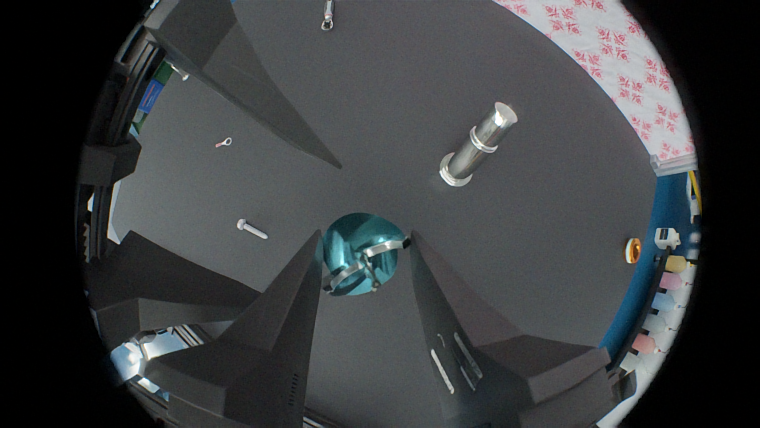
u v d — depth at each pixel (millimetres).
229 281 87
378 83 369
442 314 73
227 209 361
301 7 375
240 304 78
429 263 84
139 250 65
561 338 358
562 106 372
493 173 366
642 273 1092
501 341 55
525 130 369
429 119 368
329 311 358
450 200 365
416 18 375
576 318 360
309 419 321
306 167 364
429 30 374
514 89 372
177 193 361
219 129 365
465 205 364
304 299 76
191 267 81
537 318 360
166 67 939
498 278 361
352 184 364
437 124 368
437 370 78
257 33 372
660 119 265
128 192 360
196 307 64
